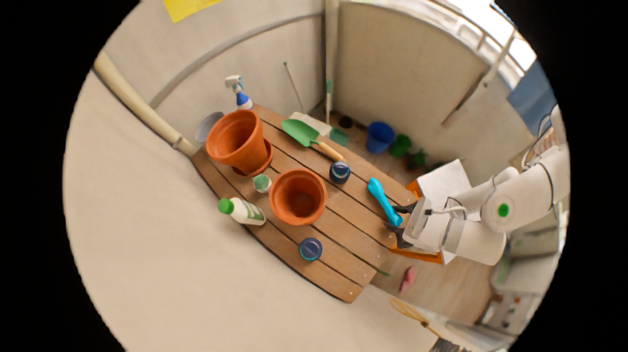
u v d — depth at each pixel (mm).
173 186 222
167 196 177
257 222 345
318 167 442
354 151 1249
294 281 298
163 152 277
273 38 477
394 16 337
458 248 164
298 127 480
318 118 1394
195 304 73
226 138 374
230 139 388
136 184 104
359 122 1367
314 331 145
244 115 352
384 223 354
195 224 202
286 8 349
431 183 443
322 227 383
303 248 318
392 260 932
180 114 382
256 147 330
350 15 463
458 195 386
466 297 647
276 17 371
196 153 494
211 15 168
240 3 196
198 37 213
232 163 314
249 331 88
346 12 451
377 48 610
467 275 751
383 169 1183
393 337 187
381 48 594
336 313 239
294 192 386
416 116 873
